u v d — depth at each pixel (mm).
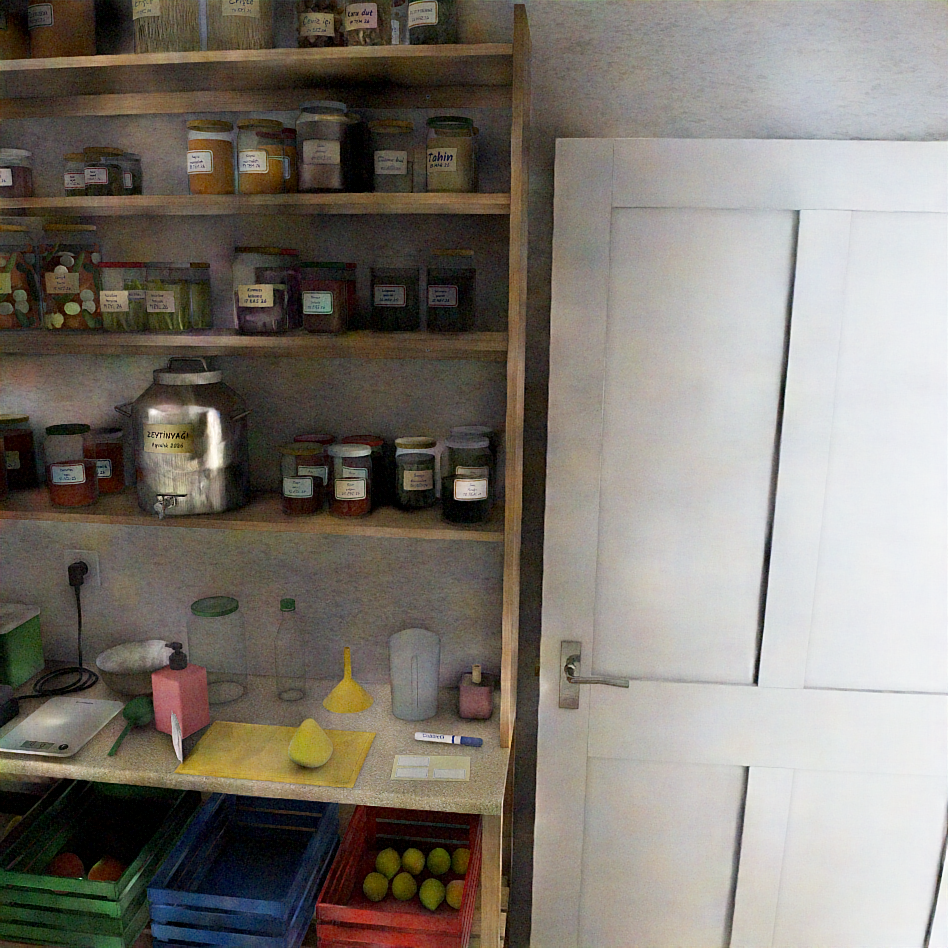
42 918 1718
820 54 1595
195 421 1653
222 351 1839
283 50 1466
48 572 2017
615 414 1678
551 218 1717
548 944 1947
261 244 1791
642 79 1640
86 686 1922
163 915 1680
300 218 1771
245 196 1529
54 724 1732
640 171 1562
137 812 2140
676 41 1619
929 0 1553
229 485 1721
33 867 1850
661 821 1861
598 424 1672
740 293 1602
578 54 1643
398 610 1939
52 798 1984
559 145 1567
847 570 1695
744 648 1754
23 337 1634
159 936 1694
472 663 1948
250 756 1661
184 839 1828
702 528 1709
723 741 1789
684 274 1606
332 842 1989
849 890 1850
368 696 1888
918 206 1521
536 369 1786
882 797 1793
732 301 1607
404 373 1819
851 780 1792
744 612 1737
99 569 1997
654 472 1695
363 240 1767
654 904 1909
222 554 1956
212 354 1843
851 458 1646
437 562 1903
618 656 1788
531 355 1781
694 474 1687
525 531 1866
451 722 1807
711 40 1611
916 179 1512
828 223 1545
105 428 1884
